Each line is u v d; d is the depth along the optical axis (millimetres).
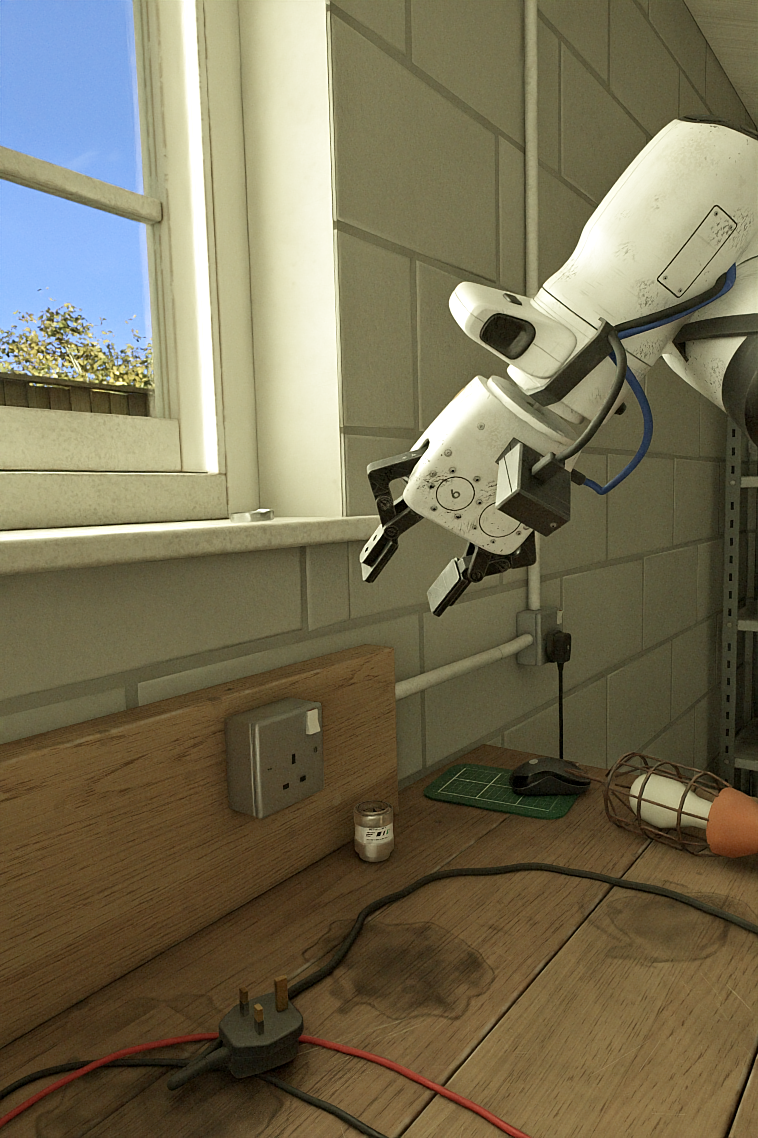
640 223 438
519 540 560
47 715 600
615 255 448
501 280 1150
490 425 507
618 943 635
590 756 1517
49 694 601
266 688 721
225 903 691
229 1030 497
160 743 626
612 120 1471
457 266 1050
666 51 1707
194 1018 557
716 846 746
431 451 524
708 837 748
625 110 1527
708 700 2248
